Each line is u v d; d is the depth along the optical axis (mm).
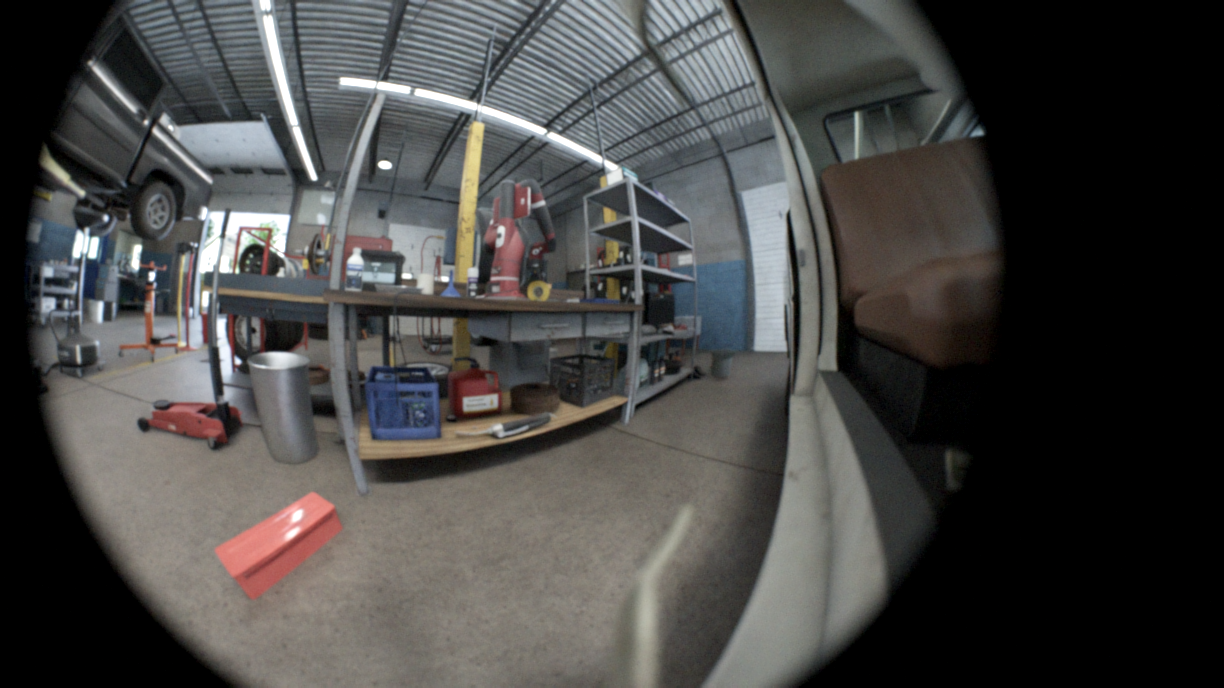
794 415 348
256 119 2615
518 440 1398
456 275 1775
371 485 751
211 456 381
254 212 4205
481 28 2217
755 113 2592
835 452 121
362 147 1229
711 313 4040
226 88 1491
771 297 2880
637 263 1735
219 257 664
